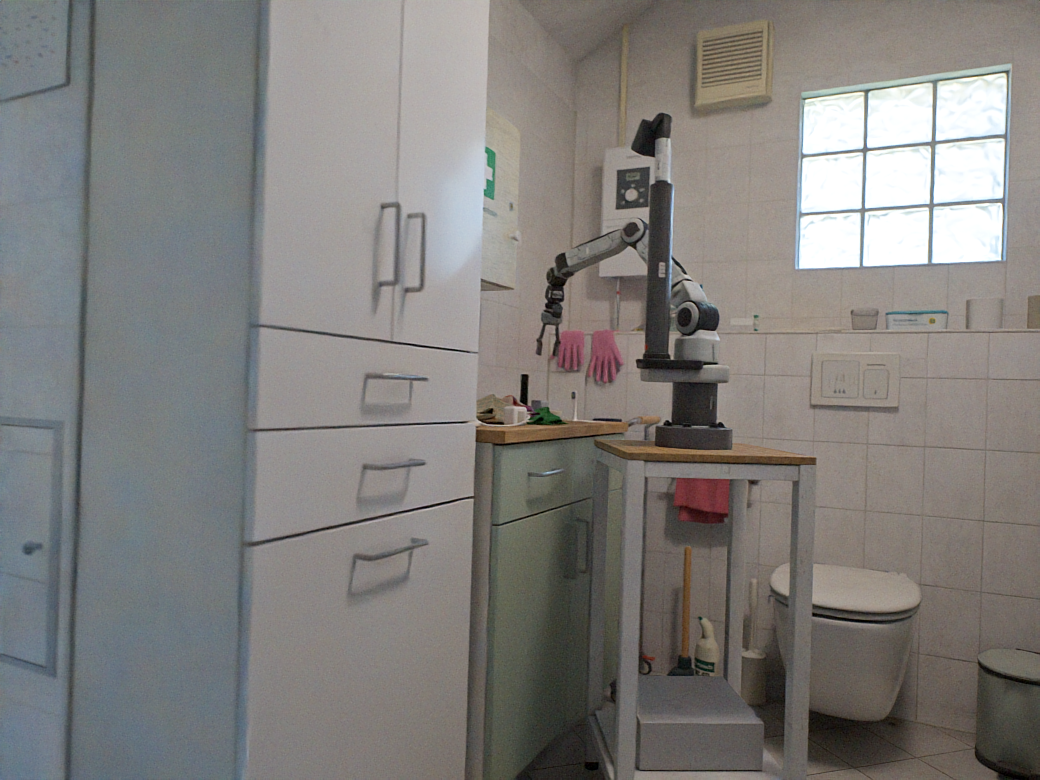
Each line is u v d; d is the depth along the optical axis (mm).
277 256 1035
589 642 1871
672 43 2758
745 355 2447
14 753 1220
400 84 1280
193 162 1067
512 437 1560
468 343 1507
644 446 1674
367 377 1215
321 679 1141
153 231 1101
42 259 1208
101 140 1156
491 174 2018
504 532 1562
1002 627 2126
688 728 1574
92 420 1155
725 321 2654
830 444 2331
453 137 1434
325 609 1144
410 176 1312
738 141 2643
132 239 1121
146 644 1095
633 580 1492
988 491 2146
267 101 1011
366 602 1234
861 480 2291
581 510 1950
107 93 1151
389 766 1305
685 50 2737
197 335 1058
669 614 2544
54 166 1198
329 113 1121
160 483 1087
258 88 1018
